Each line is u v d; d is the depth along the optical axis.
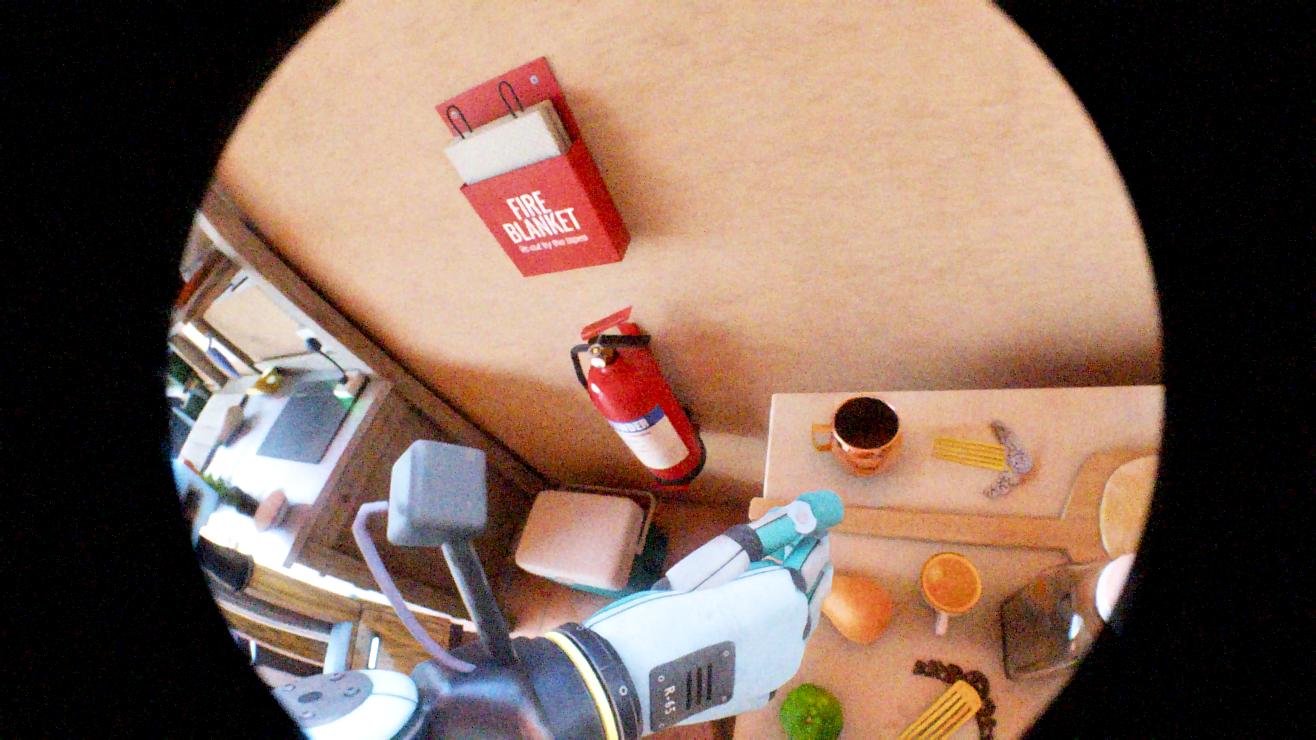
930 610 0.457
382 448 1.132
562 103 0.514
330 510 0.989
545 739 0.127
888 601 0.438
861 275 0.635
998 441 0.535
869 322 0.707
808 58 0.421
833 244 0.603
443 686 0.126
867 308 0.683
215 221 0.730
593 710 0.142
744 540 0.210
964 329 0.669
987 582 0.451
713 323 0.791
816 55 0.417
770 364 0.853
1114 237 0.469
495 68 0.492
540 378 1.097
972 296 0.614
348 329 1.034
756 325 0.772
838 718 0.395
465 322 0.962
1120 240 0.468
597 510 1.316
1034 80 0.367
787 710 0.411
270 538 0.912
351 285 0.937
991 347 0.685
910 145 0.467
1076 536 0.429
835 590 0.462
